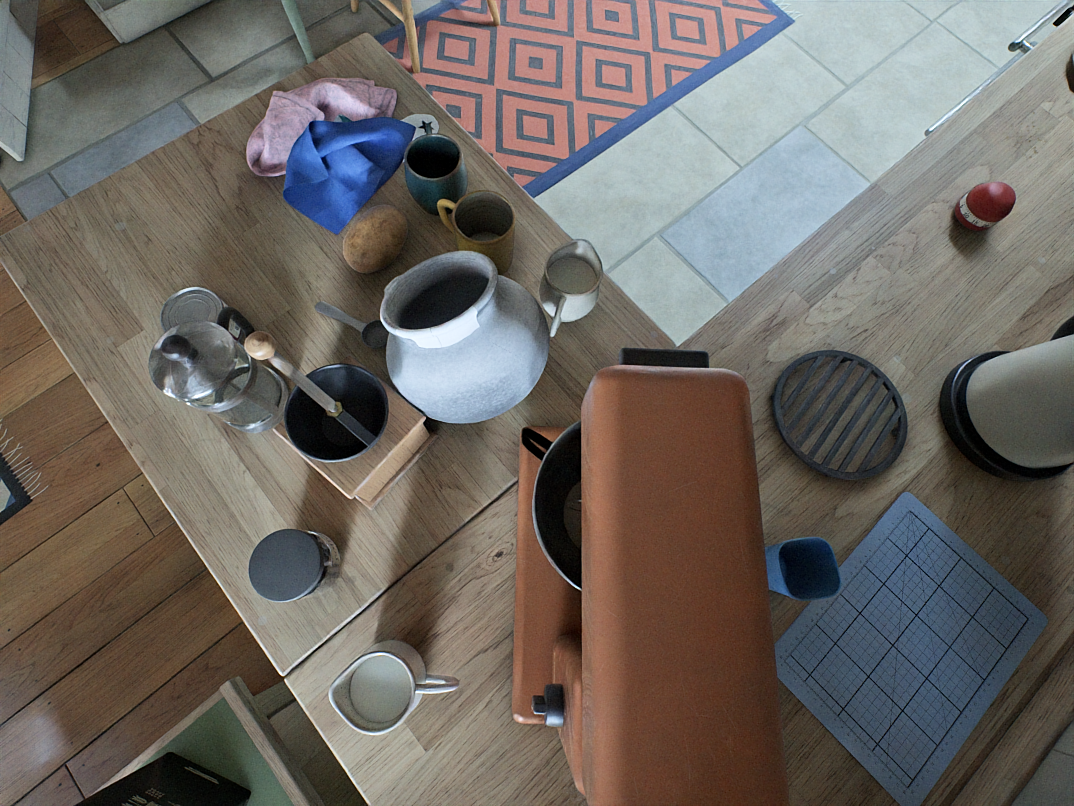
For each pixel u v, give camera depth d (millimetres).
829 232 837
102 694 1409
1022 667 665
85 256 772
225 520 676
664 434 383
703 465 377
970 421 723
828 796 616
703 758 325
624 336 772
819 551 618
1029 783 581
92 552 1508
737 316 788
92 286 759
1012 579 696
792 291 804
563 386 746
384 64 896
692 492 372
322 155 811
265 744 894
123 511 1543
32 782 1347
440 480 702
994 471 723
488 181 838
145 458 694
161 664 1435
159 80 1985
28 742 1371
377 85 883
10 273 760
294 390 570
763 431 739
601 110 2023
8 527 1517
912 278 820
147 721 1395
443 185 741
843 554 696
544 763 614
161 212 798
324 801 1219
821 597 583
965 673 658
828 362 773
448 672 637
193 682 1425
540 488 595
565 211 1895
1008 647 669
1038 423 647
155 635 1454
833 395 740
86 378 721
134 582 1490
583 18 2153
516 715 599
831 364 754
